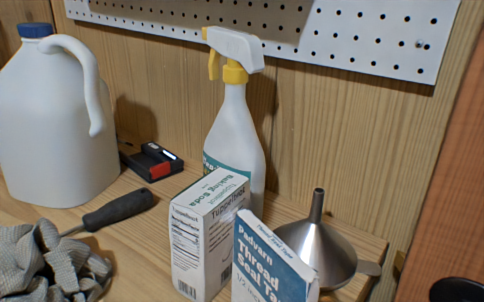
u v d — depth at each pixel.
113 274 0.441
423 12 0.372
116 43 0.739
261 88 0.557
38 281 0.364
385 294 0.546
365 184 0.504
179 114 0.695
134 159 0.683
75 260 0.400
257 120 0.583
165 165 0.627
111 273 0.434
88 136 0.540
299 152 0.553
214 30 0.450
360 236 0.515
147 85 0.724
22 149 0.514
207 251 0.369
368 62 0.422
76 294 0.389
